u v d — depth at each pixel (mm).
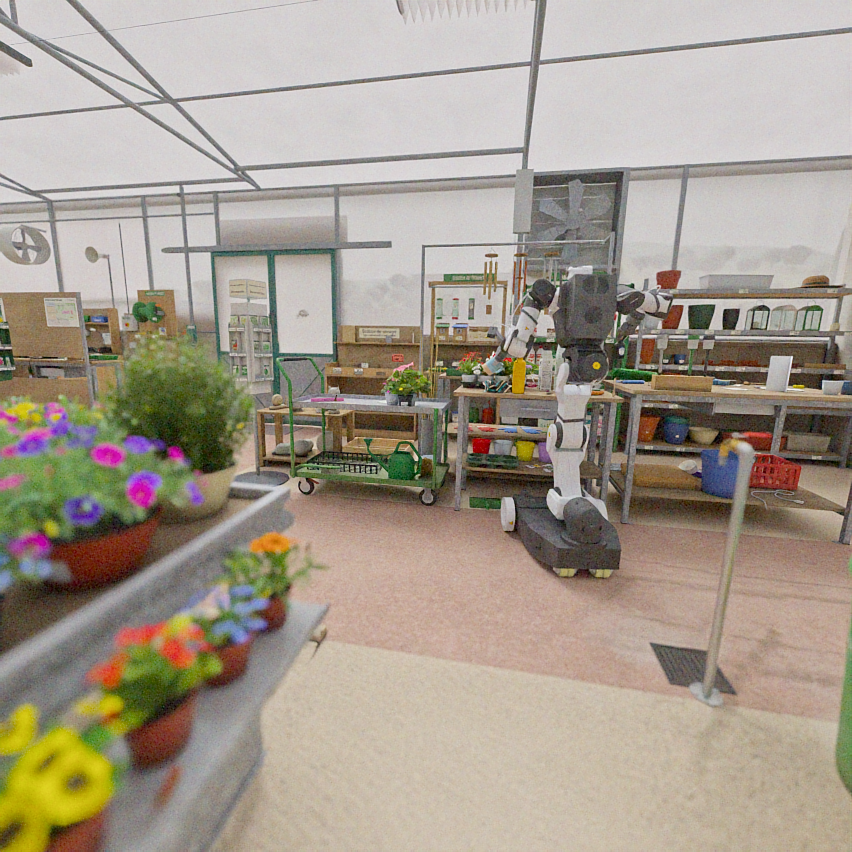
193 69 3488
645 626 1641
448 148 4289
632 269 4580
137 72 3549
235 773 927
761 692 1332
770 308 4396
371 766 1071
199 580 869
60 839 422
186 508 1046
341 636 1549
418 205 4894
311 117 3960
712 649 1280
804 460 4293
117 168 4982
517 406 2546
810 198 4163
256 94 3719
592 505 1949
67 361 3941
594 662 1446
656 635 1590
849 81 3244
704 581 1974
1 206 6004
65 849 419
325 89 3613
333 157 4541
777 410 2396
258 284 2999
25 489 703
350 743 1132
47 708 572
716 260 4413
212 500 1084
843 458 3993
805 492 2673
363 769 1063
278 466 3692
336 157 4537
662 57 3127
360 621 1635
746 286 3995
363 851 891
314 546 2237
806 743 1160
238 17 3009
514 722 1206
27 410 1108
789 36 2889
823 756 1124
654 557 2195
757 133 3841
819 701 1302
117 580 781
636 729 1192
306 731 1165
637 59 3160
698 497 2539
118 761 451
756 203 4257
